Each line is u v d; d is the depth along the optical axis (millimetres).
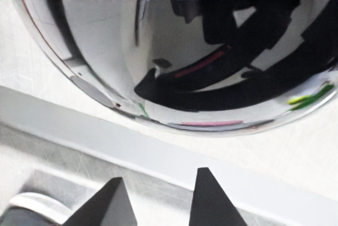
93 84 126
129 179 355
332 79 118
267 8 101
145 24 105
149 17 104
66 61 125
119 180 82
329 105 132
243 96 115
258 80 112
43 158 358
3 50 285
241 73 110
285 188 364
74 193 365
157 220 356
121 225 80
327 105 130
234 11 101
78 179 354
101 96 130
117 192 80
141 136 376
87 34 113
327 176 274
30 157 358
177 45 106
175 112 123
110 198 77
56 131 371
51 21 117
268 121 127
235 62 108
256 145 275
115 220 77
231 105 118
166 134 291
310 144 262
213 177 78
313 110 129
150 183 355
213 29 103
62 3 112
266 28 103
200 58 107
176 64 109
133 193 350
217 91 114
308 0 101
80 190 360
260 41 105
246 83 112
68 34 116
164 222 355
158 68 111
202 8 101
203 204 71
